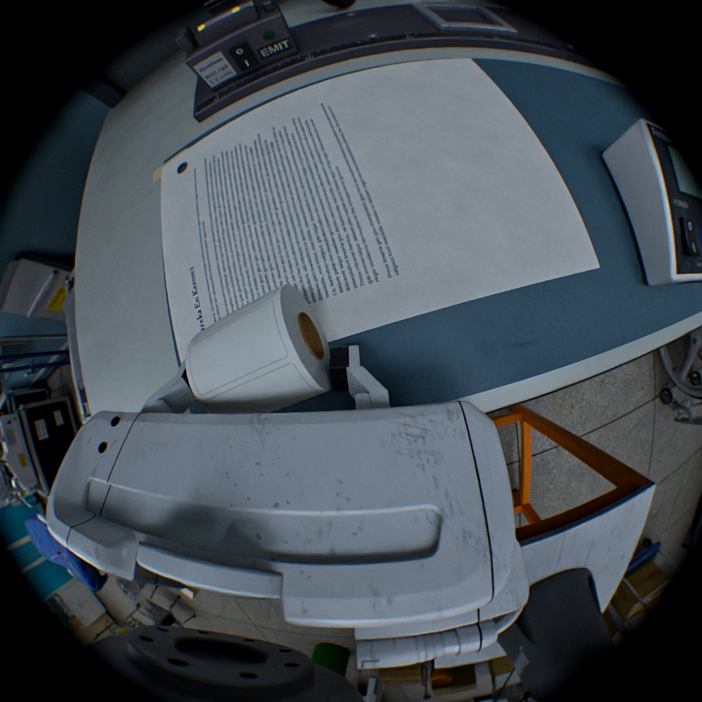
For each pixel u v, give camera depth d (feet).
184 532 0.212
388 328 0.531
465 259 0.490
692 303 0.347
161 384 0.649
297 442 0.284
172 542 0.196
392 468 0.256
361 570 0.185
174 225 0.599
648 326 0.407
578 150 0.392
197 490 0.241
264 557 0.201
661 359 2.523
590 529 0.877
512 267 0.473
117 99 0.625
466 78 0.420
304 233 0.540
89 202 0.696
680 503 2.440
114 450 0.271
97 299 0.694
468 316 0.502
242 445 0.283
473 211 0.475
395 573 0.181
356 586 0.174
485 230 0.475
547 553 0.930
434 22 0.343
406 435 0.282
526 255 0.464
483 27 0.307
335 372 0.415
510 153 0.438
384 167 0.497
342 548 0.208
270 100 0.522
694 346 1.694
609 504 0.900
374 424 0.295
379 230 0.514
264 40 0.357
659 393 2.642
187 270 0.599
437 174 0.479
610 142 0.353
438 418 0.294
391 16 0.373
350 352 0.429
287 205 0.541
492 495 0.220
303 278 0.549
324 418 0.307
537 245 0.456
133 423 0.305
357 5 0.412
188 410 0.637
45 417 3.901
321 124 0.507
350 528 0.222
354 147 0.502
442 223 0.490
